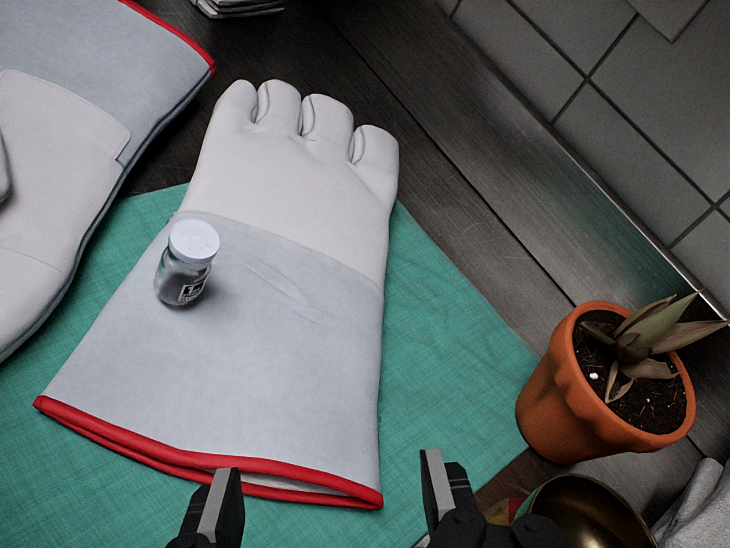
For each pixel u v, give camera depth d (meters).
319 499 0.427
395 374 0.524
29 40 0.517
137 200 0.522
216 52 0.678
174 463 0.399
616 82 0.602
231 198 0.506
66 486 0.381
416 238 0.628
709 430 0.604
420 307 0.578
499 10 0.664
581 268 0.652
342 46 0.780
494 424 0.534
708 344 0.586
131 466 0.402
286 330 0.457
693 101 0.562
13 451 0.381
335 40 0.782
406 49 0.733
